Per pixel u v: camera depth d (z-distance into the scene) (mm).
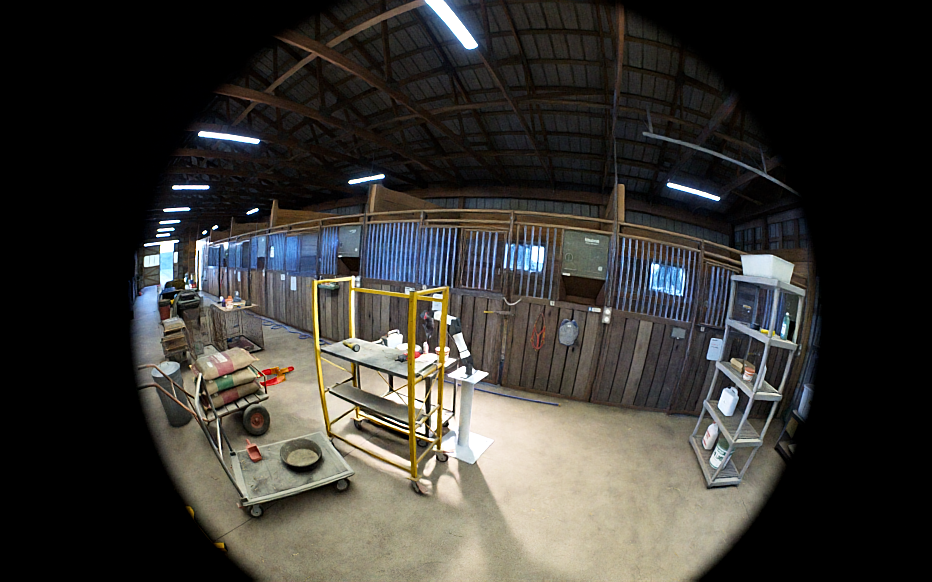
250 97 1577
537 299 3465
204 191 4519
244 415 1789
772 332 1182
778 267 1192
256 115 3807
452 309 3839
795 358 1966
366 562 1065
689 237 2615
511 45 2685
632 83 2717
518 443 2552
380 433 2489
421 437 2208
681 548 983
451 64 3232
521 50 2639
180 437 1300
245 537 836
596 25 1837
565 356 3454
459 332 2352
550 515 1615
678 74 1983
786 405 2053
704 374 2707
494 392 3588
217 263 7333
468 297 3729
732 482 1361
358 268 4680
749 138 2226
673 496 1556
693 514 1266
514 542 1374
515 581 1045
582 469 2130
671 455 2130
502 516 1621
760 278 1369
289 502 1338
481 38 2588
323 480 1459
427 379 2174
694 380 2777
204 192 4531
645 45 1823
